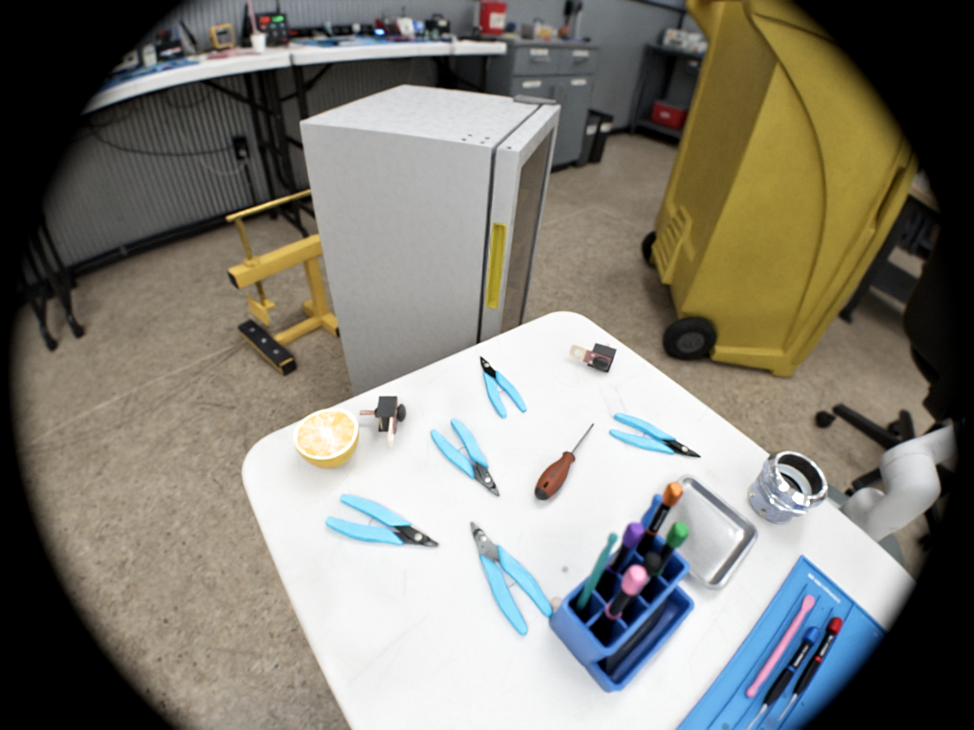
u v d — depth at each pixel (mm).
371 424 556
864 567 444
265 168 2034
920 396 1622
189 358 1461
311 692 794
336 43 1599
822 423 1425
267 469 494
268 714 751
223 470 1153
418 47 1772
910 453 568
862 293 1895
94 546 939
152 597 881
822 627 390
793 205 1203
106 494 1050
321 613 386
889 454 601
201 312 1654
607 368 658
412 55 1778
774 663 363
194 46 1547
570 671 366
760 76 1090
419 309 1017
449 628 387
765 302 1451
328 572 415
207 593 910
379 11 2083
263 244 2079
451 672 359
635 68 3829
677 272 1630
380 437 542
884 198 1126
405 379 620
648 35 3662
